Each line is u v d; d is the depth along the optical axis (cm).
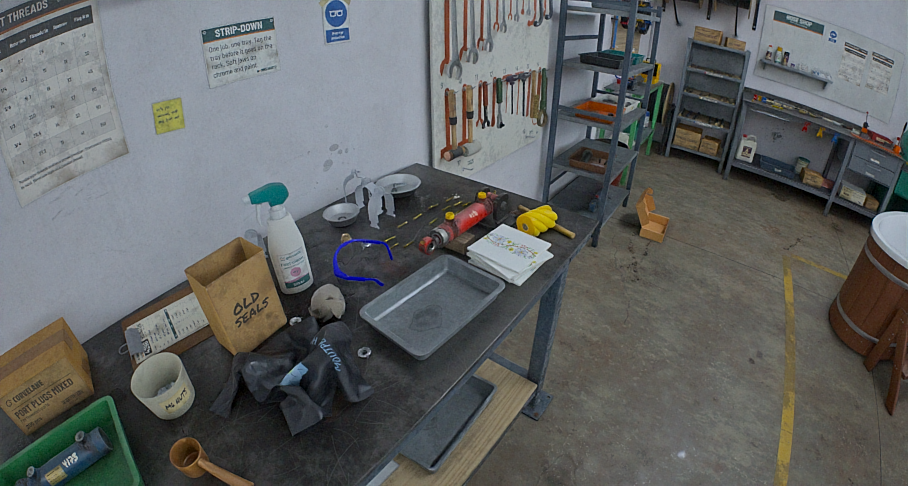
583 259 256.0
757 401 157.8
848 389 153.8
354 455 56.7
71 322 68.3
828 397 152.4
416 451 127.4
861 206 297.7
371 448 58.0
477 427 136.6
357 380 67.6
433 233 97.9
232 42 83.9
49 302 62.3
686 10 375.7
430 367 72.4
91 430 49.9
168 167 82.2
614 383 173.6
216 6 76.5
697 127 417.9
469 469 122.7
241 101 92.9
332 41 108.5
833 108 319.5
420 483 117.9
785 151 377.0
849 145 280.3
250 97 94.6
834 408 146.1
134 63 65.8
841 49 284.1
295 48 99.8
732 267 249.3
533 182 267.0
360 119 129.9
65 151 58.4
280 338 74.0
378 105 134.1
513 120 209.2
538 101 212.7
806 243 278.0
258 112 98.3
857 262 180.3
